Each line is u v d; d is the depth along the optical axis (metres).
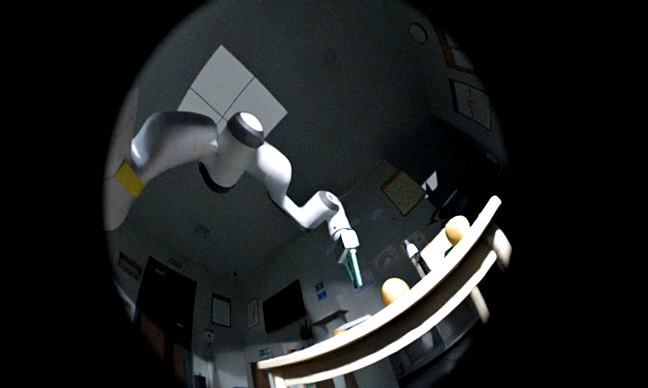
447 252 0.313
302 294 2.382
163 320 1.587
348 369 0.265
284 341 2.099
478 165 2.245
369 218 2.268
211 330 2.203
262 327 2.522
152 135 0.183
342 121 2.156
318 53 1.576
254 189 2.403
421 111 2.290
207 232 2.577
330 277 2.225
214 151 0.344
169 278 2.183
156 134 0.186
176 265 2.447
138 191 0.176
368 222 2.248
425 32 1.050
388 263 1.770
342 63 1.696
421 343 1.027
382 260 1.842
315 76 1.740
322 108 1.996
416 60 1.655
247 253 3.115
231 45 1.275
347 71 1.767
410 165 2.922
